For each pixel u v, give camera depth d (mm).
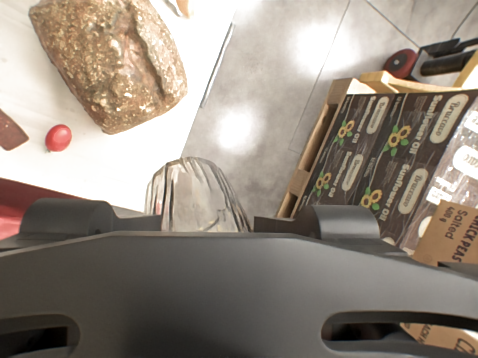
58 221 79
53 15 292
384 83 1419
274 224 124
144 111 344
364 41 1546
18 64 341
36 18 299
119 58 299
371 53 1584
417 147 1003
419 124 1022
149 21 318
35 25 303
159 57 323
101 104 323
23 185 568
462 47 1390
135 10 308
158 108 356
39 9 298
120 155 410
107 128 355
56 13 292
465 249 878
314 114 1541
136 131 410
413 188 972
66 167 387
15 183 563
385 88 1466
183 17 395
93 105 328
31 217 79
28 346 63
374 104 1234
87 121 383
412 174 990
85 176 399
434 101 1000
